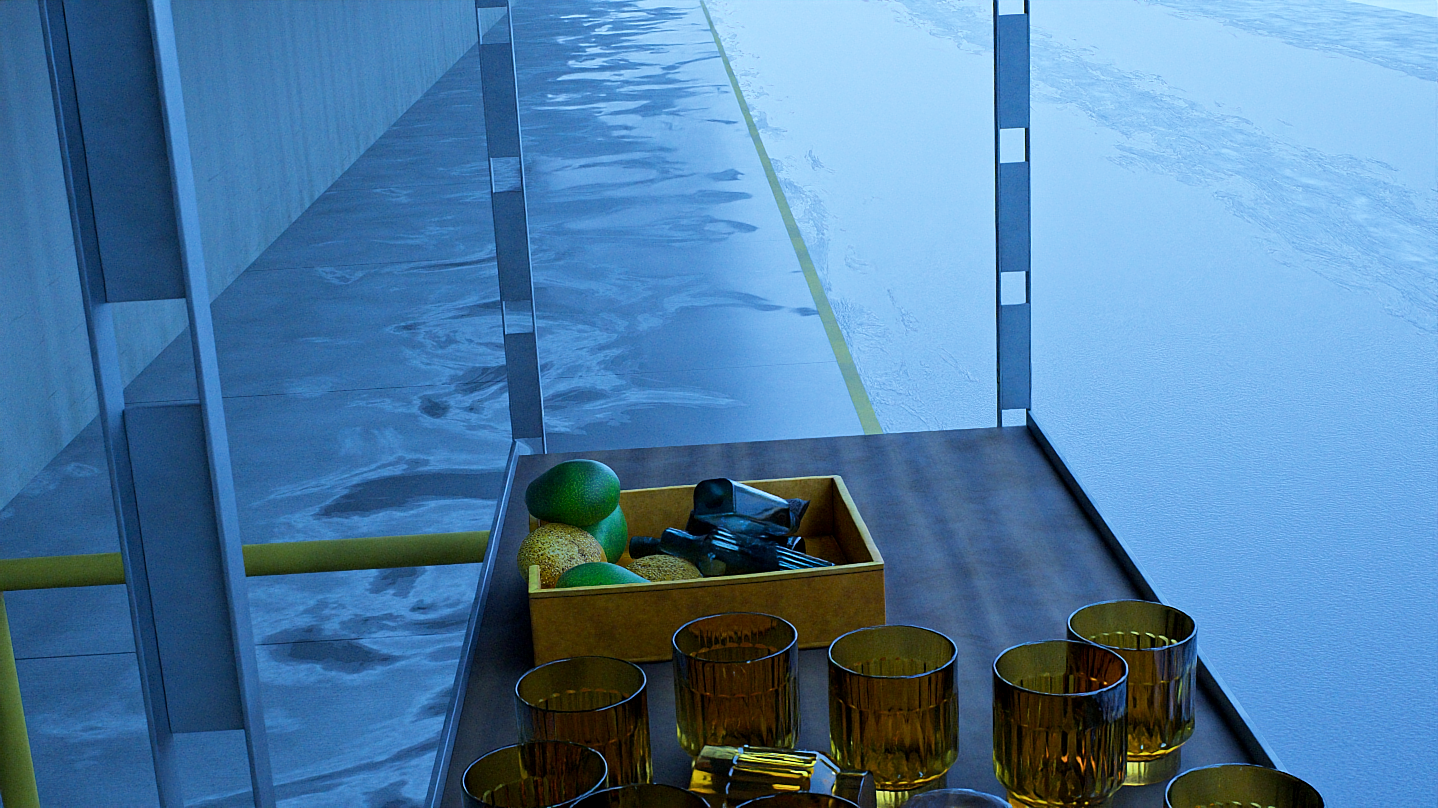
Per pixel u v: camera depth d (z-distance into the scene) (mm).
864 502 1762
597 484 1513
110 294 582
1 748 2218
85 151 569
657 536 1630
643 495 1621
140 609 599
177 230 561
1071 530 1660
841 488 1598
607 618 1413
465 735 1326
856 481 1823
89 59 561
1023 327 1947
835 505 1622
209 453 582
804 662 1417
